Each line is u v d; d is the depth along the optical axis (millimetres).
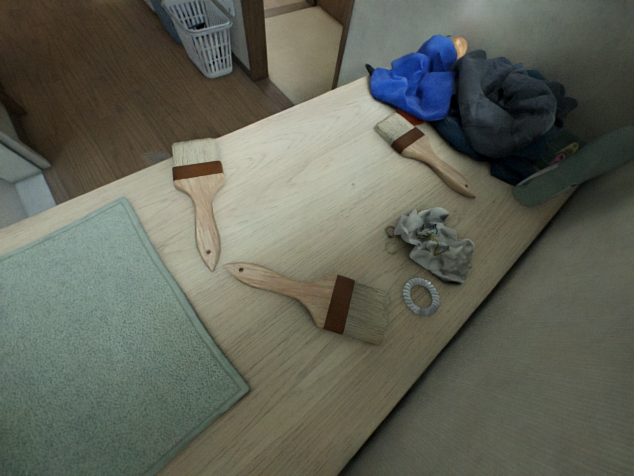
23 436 224
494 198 432
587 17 446
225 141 406
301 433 255
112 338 265
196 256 319
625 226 279
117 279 291
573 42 475
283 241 344
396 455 226
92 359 255
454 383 254
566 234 363
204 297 299
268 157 404
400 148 437
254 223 350
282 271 325
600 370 163
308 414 262
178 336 274
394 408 291
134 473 222
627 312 186
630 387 143
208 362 266
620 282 215
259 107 1588
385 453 238
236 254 327
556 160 475
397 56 772
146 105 1468
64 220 316
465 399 225
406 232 339
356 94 505
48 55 1536
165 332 274
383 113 491
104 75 1527
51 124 1322
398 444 236
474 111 418
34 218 312
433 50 497
